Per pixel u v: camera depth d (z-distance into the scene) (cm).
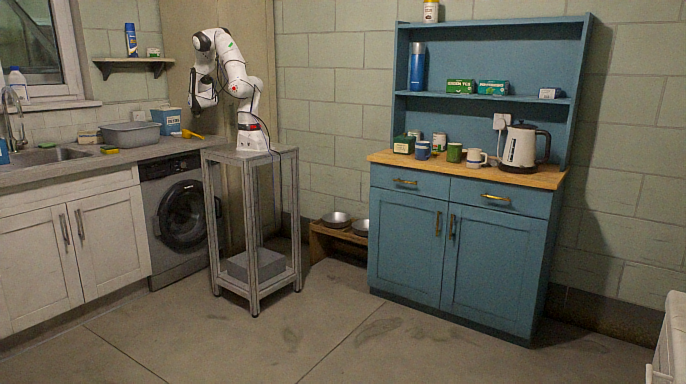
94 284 233.1
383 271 256.8
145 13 289.4
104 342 223.1
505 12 221.5
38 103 253.7
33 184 200.5
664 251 207.6
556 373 203.7
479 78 235.3
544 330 236.0
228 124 288.2
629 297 221.0
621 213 213.9
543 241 199.4
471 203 214.6
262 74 307.0
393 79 247.1
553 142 222.2
